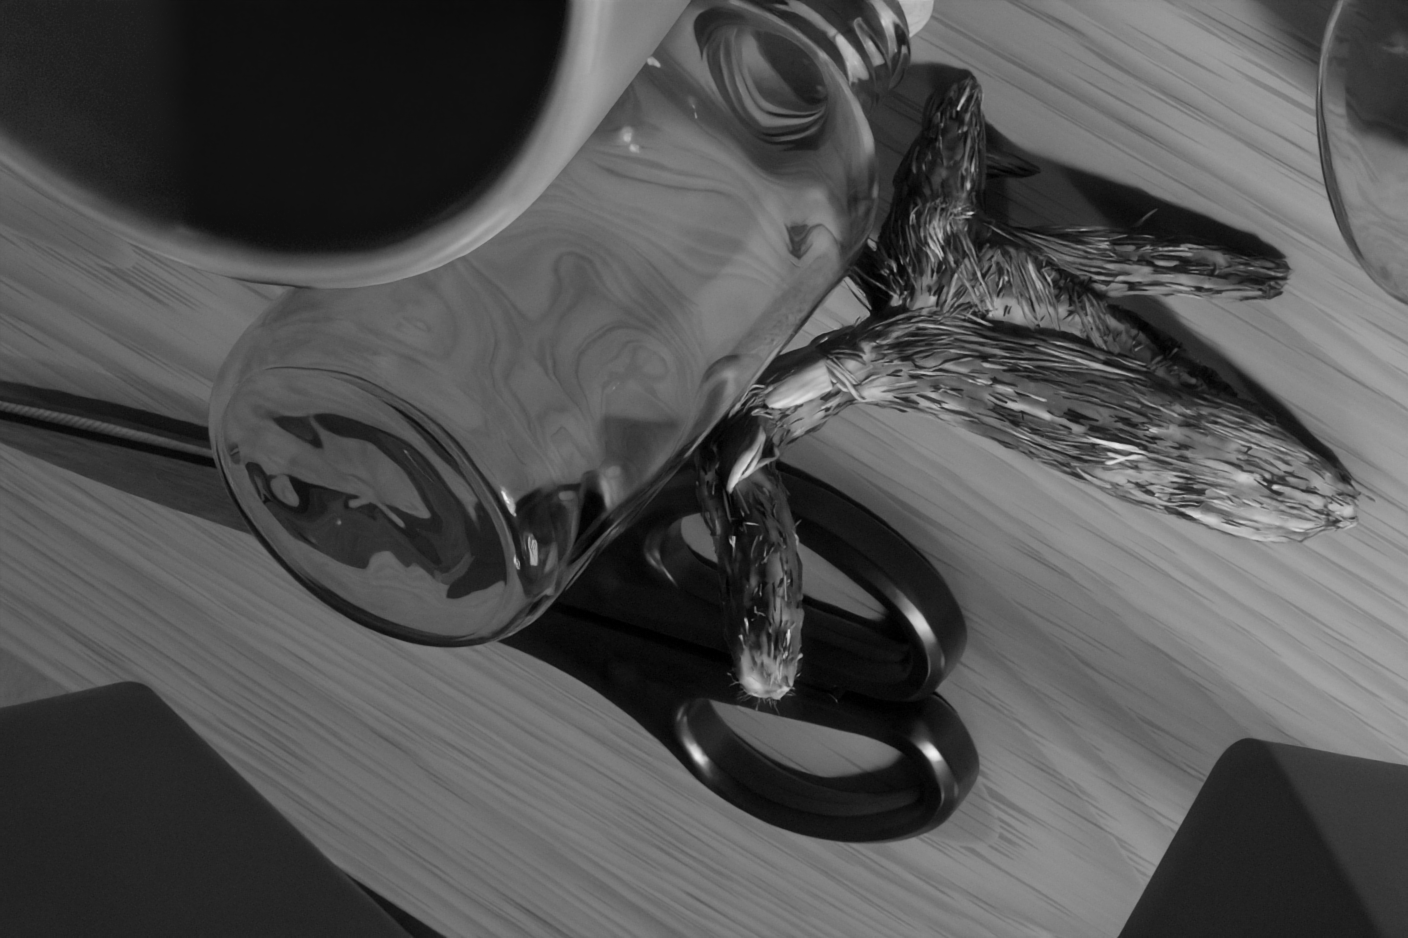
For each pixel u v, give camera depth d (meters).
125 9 0.341
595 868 0.522
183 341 0.499
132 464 0.512
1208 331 0.393
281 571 0.520
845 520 0.437
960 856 0.473
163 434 0.507
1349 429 0.390
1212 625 0.420
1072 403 0.370
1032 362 0.369
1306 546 0.404
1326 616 0.409
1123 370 0.375
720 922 0.513
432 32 0.339
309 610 0.522
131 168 0.331
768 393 0.363
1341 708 0.417
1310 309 0.383
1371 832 0.152
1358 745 0.419
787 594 0.349
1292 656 0.416
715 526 0.356
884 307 0.373
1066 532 0.425
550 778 0.514
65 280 0.505
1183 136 0.378
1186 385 0.381
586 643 0.473
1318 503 0.385
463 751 0.522
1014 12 0.380
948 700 0.455
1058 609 0.433
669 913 0.518
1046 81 0.384
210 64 0.339
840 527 0.436
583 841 0.519
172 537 0.530
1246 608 0.416
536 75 0.317
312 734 0.542
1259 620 0.416
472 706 0.514
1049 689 0.443
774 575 0.349
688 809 0.500
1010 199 0.397
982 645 0.445
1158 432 0.375
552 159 0.292
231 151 0.331
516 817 0.525
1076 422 0.371
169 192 0.328
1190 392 0.380
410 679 0.518
